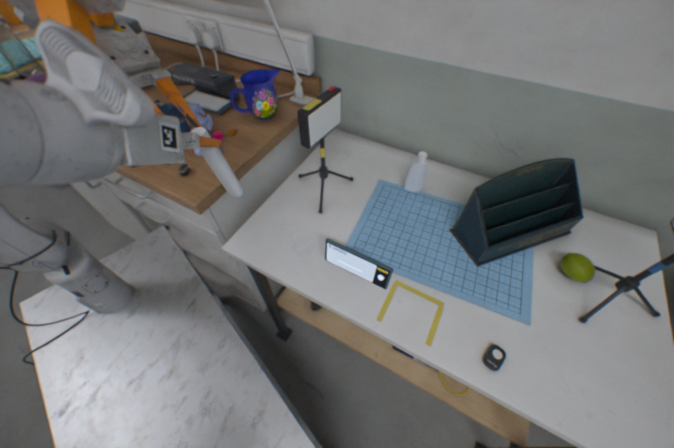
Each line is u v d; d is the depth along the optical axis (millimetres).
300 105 975
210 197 732
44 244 589
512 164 860
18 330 1413
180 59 1196
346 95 976
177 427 660
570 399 552
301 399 1224
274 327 1410
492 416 941
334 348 1349
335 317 1143
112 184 1023
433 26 718
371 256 745
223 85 957
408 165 965
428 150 967
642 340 618
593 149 733
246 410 679
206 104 961
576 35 606
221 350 761
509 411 949
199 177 761
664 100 610
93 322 809
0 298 1515
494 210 695
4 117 173
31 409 1213
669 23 537
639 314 652
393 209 843
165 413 677
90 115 218
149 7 1083
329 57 911
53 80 215
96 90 212
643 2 535
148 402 691
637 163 709
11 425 1180
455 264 729
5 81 186
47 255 601
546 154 795
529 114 748
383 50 816
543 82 688
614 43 588
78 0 233
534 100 721
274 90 870
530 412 540
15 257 567
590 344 613
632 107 642
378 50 822
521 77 702
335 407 1206
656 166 695
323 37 876
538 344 613
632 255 746
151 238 984
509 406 551
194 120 461
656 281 701
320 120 681
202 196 719
